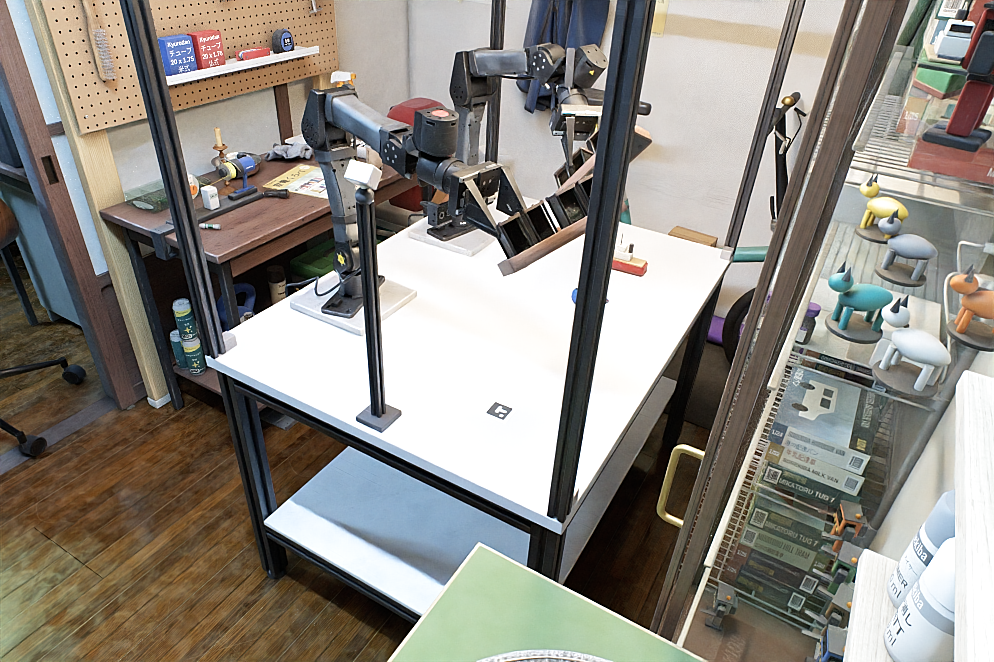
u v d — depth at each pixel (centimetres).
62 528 182.2
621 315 154.3
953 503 54.2
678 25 234.8
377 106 289.2
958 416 49.7
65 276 201.8
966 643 33.3
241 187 201.6
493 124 200.4
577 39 241.1
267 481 155.2
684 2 230.4
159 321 206.1
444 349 139.4
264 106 233.2
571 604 92.2
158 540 180.6
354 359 134.9
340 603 167.8
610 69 66.4
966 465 43.8
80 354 246.5
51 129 174.7
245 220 182.9
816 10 212.2
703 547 82.4
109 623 160.2
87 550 176.8
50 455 204.1
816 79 221.1
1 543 177.2
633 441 188.5
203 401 228.4
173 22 183.4
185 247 118.9
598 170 72.1
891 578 60.6
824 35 214.3
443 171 110.4
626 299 160.5
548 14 241.8
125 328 213.6
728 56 231.3
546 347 142.0
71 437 210.9
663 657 86.5
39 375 235.3
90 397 227.1
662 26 237.5
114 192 186.8
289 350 136.3
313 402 123.3
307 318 146.4
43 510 186.8
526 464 112.9
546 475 111.1
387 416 119.4
